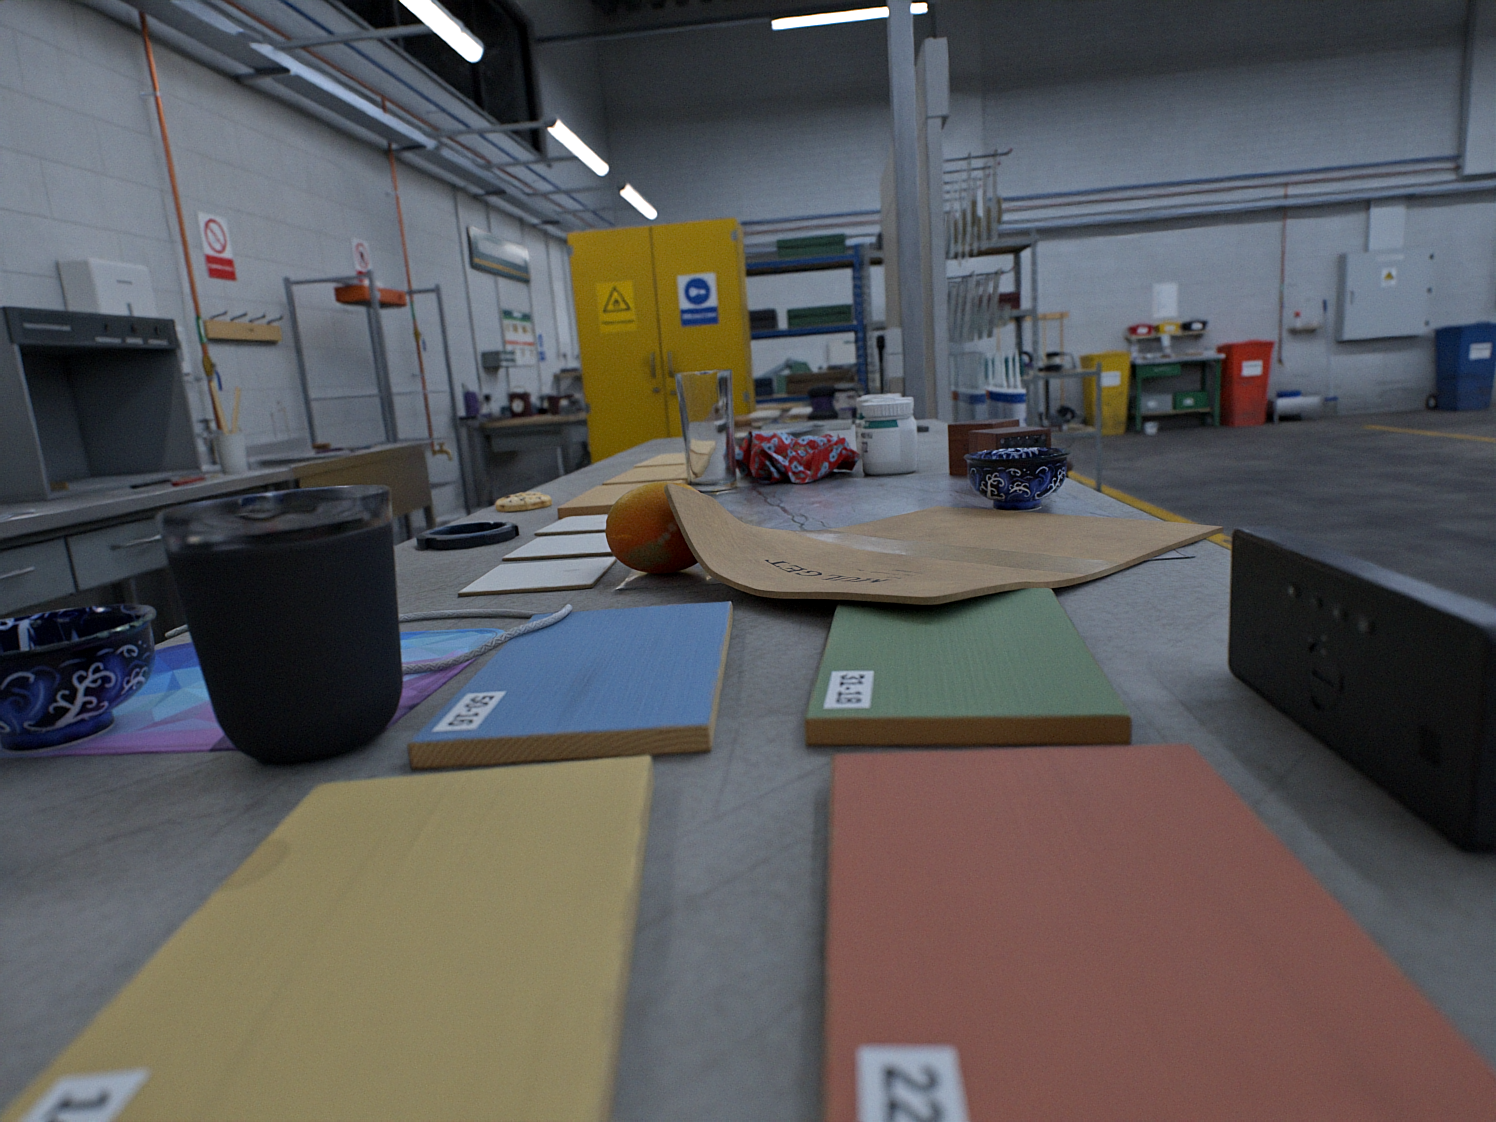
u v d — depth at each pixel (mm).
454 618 618
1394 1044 174
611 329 5007
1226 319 11911
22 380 2510
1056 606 489
